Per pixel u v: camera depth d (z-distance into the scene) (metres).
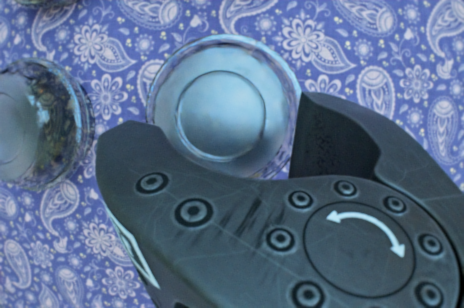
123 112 0.236
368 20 0.215
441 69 0.217
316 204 0.058
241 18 0.219
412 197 0.059
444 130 0.226
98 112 0.236
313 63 0.223
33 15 0.224
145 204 0.059
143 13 0.221
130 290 0.264
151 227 0.053
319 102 0.111
